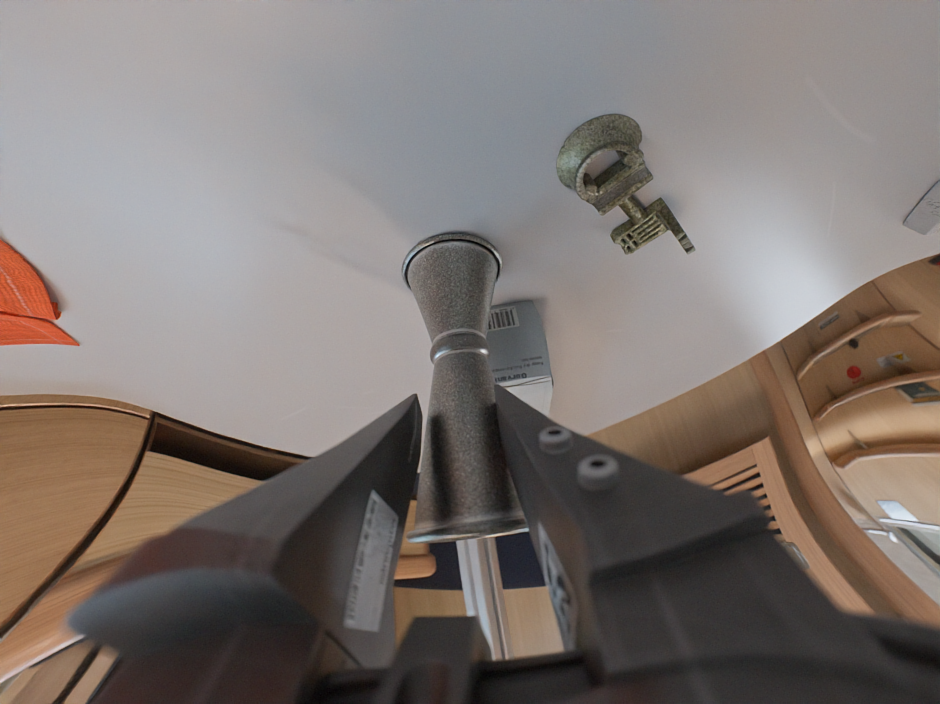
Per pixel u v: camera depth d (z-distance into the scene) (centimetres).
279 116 10.1
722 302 23.2
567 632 5.1
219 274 14.7
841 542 46.8
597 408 36.2
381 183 12.7
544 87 10.8
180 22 7.0
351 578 5.4
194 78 8.2
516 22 9.1
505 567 84.6
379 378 24.2
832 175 14.8
